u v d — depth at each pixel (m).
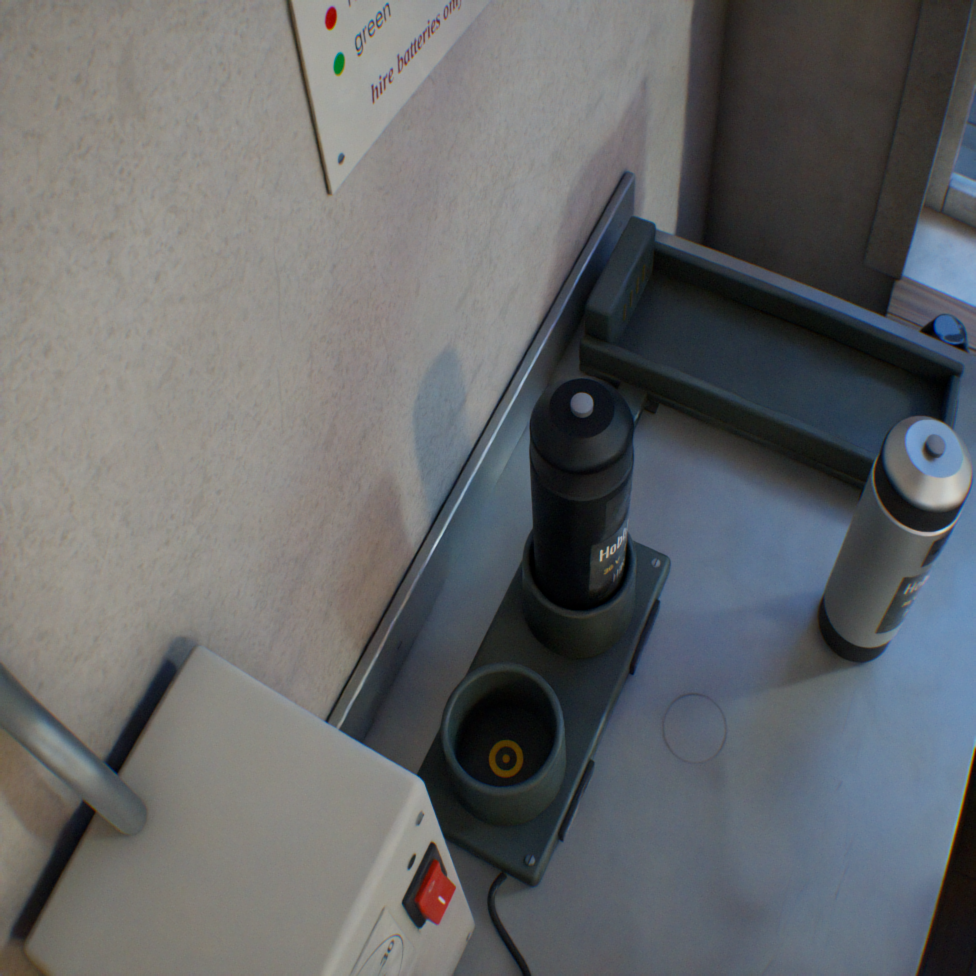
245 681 0.472
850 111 1.256
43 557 0.381
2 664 0.354
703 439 0.893
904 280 1.396
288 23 0.420
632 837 0.710
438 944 0.582
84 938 0.406
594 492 0.617
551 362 0.928
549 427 0.606
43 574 0.383
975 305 1.362
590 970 0.661
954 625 0.770
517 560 0.844
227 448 0.490
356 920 0.409
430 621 0.820
